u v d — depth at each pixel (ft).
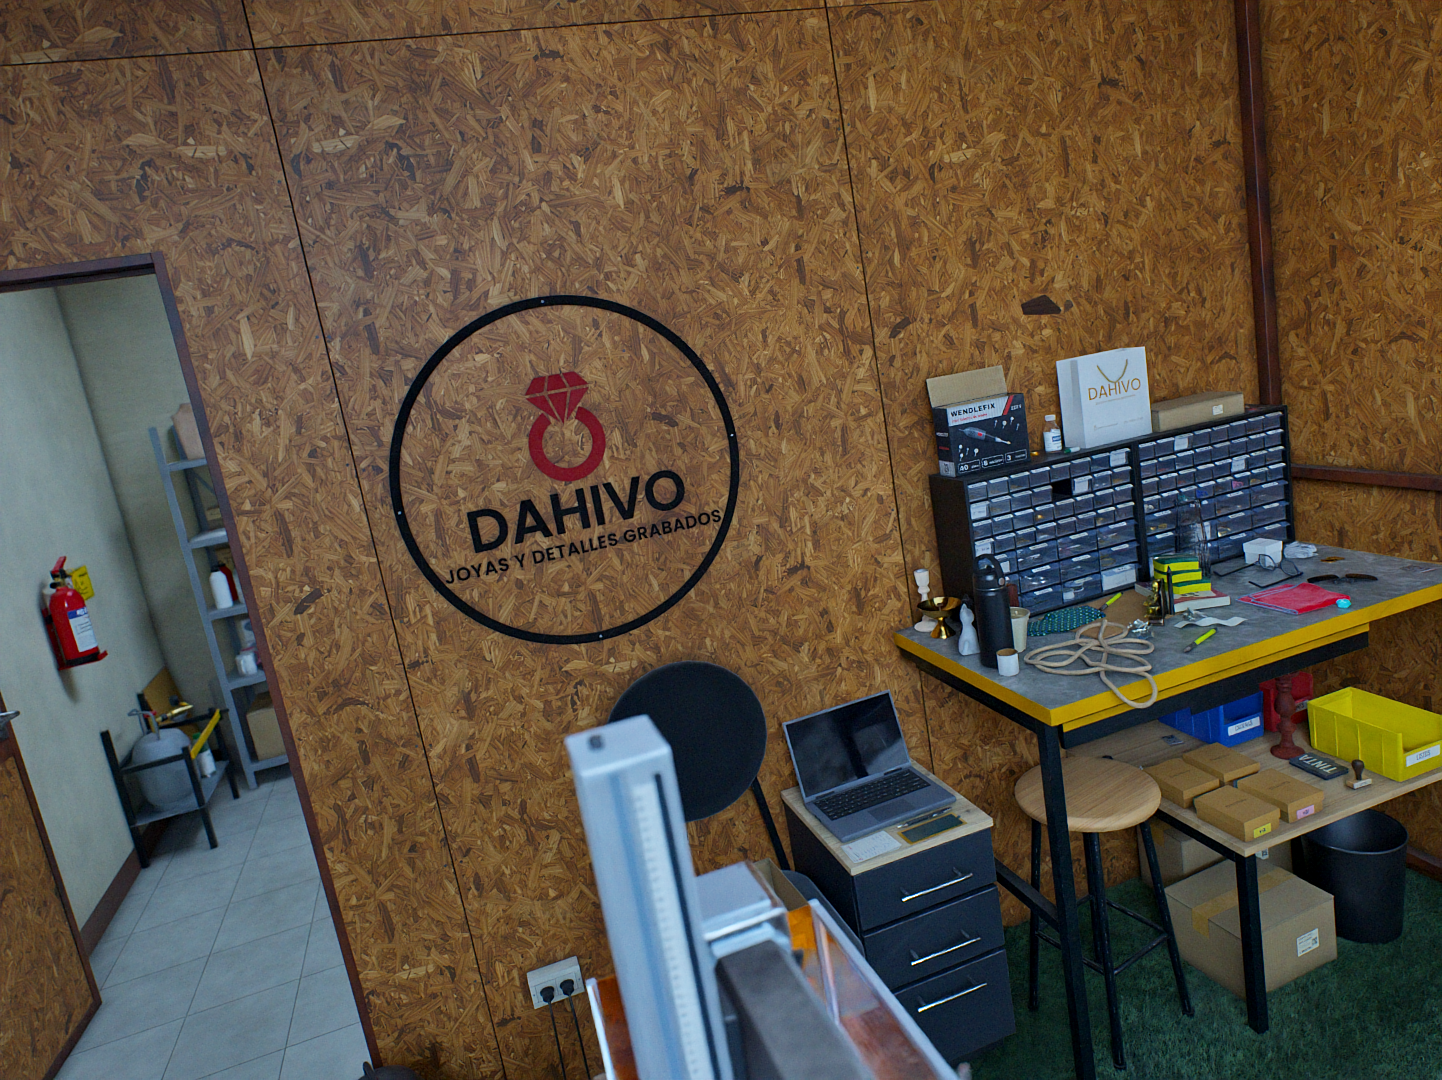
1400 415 7.578
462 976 7.022
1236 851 6.699
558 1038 7.321
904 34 7.168
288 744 6.438
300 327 6.142
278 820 13.543
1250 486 8.114
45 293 14.028
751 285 7.044
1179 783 7.309
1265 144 8.172
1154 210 8.061
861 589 7.644
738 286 7.014
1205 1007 7.233
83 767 11.698
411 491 6.482
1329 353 8.045
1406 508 7.700
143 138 5.743
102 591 13.591
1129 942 8.070
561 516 6.812
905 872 6.530
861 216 7.244
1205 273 8.307
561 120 6.480
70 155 5.641
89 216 5.708
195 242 5.897
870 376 7.435
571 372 6.706
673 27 6.633
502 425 6.615
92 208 5.708
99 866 11.525
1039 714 5.950
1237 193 8.306
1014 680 6.372
